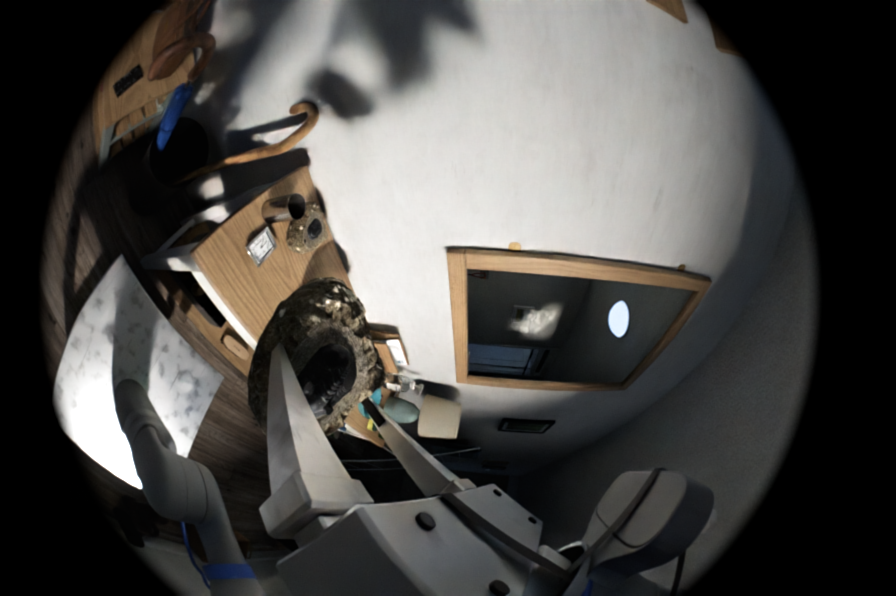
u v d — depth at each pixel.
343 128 0.396
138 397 0.158
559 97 0.278
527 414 1.169
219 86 0.303
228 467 0.790
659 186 0.308
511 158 0.381
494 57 0.259
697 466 0.378
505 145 0.367
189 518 0.081
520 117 0.325
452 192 0.457
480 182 0.429
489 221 0.483
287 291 0.459
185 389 0.319
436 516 0.053
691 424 0.537
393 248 0.589
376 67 0.302
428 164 0.426
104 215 0.232
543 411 1.109
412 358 0.954
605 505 0.064
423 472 0.133
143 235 0.452
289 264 0.459
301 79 0.319
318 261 0.554
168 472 0.091
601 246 0.446
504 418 1.252
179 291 0.554
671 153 0.252
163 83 0.154
